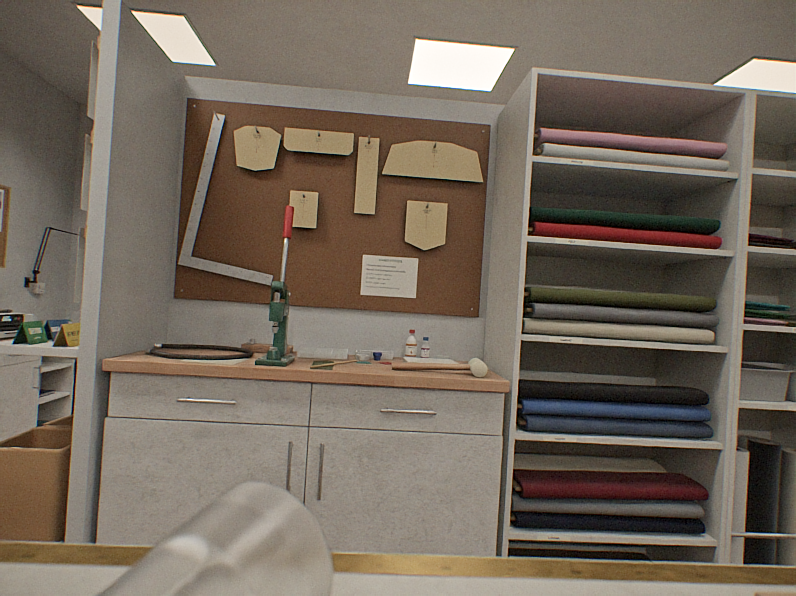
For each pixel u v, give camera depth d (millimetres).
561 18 2677
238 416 1493
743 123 1645
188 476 1483
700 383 1774
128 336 1627
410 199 1987
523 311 1677
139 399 1475
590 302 1647
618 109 1838
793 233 2029
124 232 1557
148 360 1467
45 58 3561
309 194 1921
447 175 1968
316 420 1508
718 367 1688
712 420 1701
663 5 2510
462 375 1577
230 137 1943
